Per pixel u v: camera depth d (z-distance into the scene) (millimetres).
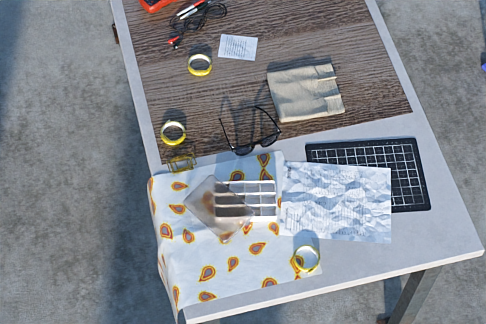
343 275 2101
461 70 3383
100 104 3262
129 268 2919
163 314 2838
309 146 2287
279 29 2489
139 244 2966
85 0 3524
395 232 2164
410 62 3398
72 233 2982
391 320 2753
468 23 3507
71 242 2964
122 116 3236
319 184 2227
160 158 2257
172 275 2100
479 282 2922
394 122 2335
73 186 3077
